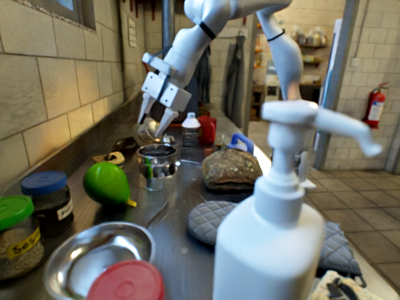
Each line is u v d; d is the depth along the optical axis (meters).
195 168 0.717
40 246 0.359
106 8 1.005
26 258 0.331
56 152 0.570
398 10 2.298
